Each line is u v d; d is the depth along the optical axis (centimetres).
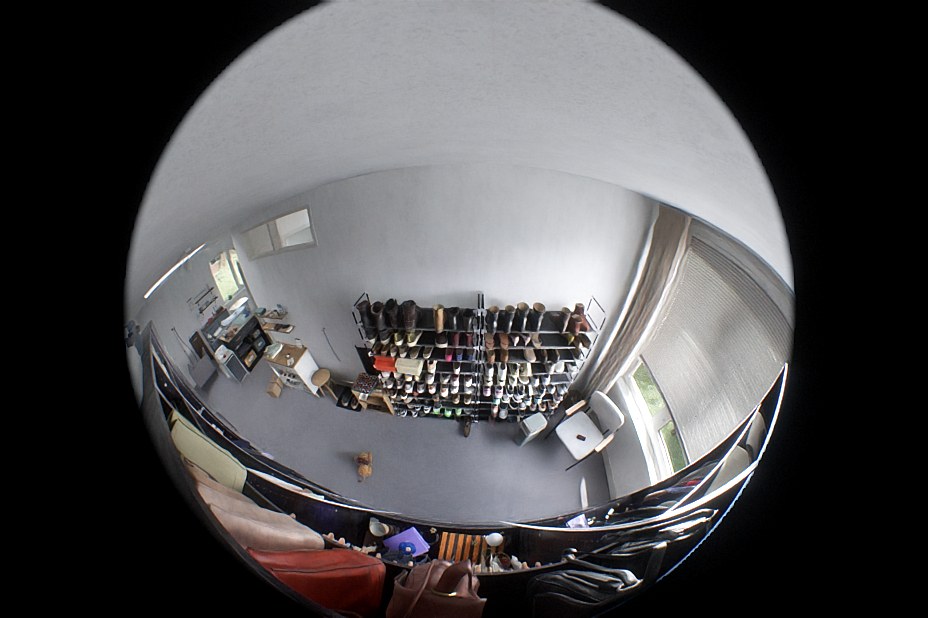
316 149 28.0
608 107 11.4
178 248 26.1
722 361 49.9
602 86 7.7
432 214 134.5
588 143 29.8
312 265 161.6
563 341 159.6
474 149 60.2
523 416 214.6
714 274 60.2
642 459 106.1
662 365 113.6
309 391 238.7
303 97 8.2
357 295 177.8
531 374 172.7
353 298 180.1
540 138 35.7
